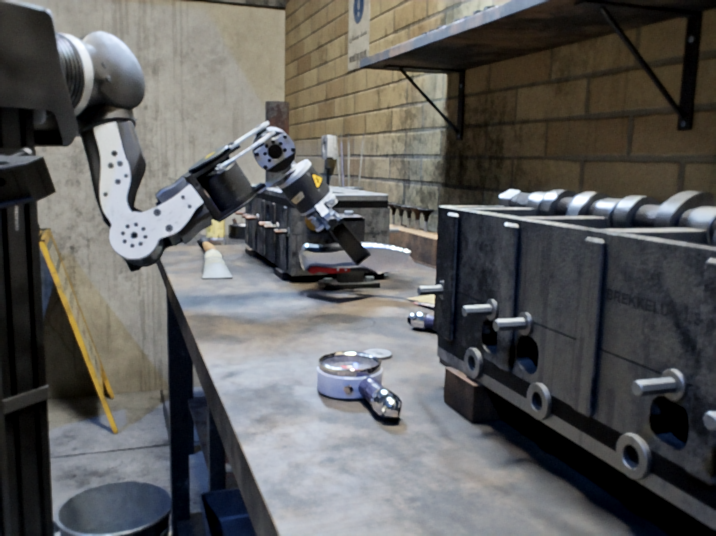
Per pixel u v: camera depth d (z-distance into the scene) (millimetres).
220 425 569
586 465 456
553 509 397
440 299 587
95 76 850
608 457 389
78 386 3097
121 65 896
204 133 3105
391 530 370
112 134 873
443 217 577
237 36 3086
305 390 592
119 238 853
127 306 3112
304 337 768
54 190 465
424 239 1317
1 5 723
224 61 3084
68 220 2977
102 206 859
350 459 457
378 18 2040
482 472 442
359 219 1060
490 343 523
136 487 1792
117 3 2908
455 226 548
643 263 358
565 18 977
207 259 1186
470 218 533
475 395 522
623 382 375
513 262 469
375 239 1131
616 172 1088
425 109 1750
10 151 773
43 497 865
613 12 932
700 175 932
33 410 833
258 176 3213
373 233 1129
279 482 422
